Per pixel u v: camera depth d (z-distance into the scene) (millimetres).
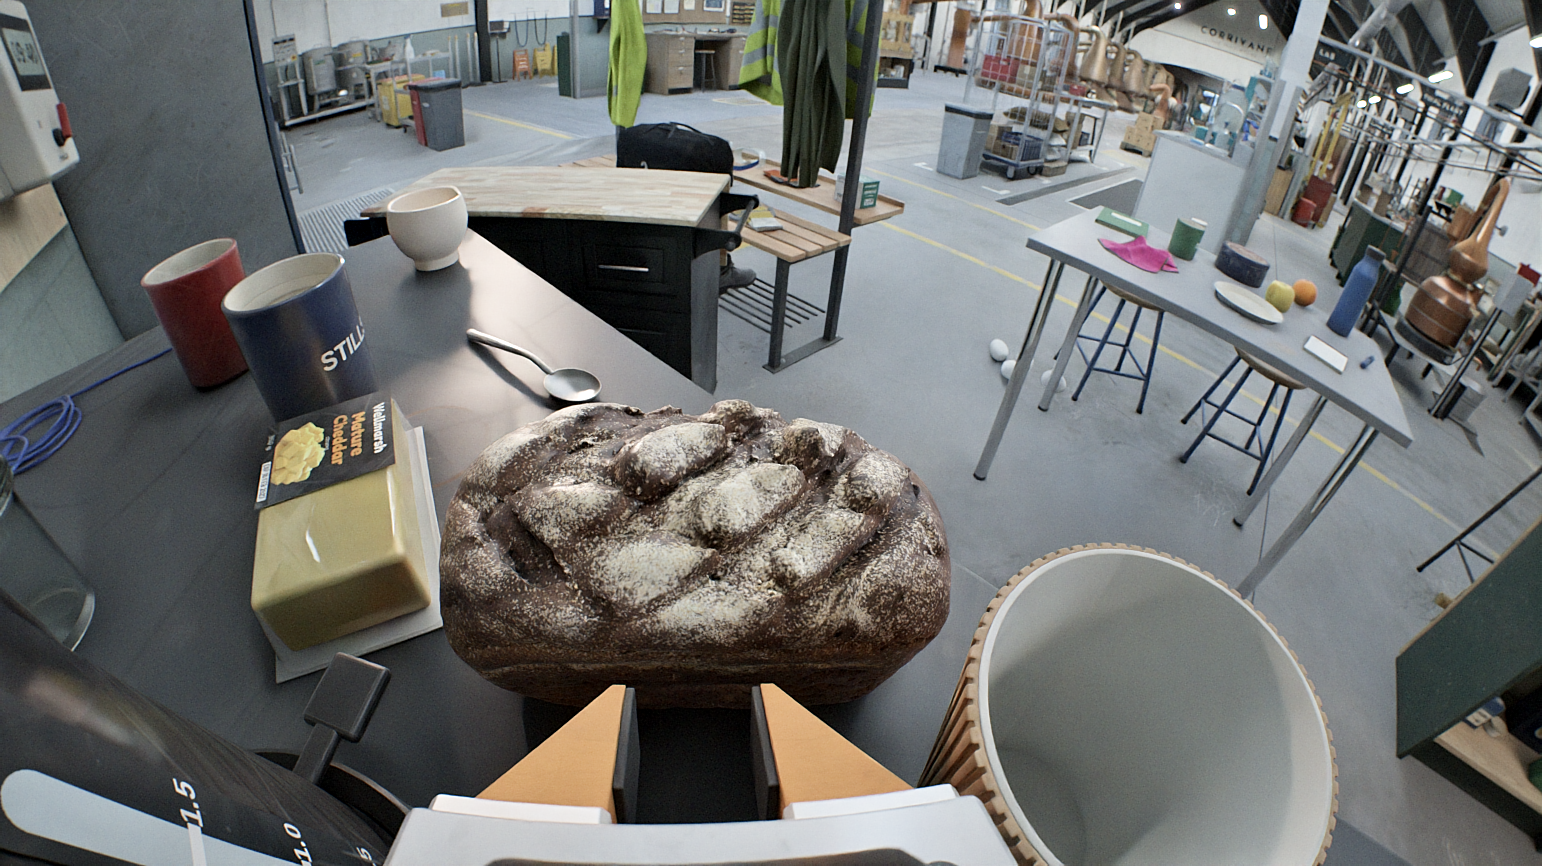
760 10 1772
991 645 118
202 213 751
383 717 183
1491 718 800
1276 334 1011
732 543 156
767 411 203
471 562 151
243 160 771
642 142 2004
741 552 160
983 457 1625
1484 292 2214
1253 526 1597
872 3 1444
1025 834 86
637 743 117
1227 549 1510
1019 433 1870
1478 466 2109
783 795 89
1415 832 758
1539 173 3303
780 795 92
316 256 292
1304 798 91
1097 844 162
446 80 4211
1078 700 174
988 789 93
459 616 151
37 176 328
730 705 198
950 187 4338
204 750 77
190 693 164
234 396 319
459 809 71
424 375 357
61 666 50
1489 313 3707
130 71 525
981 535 1502
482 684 203
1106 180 5903
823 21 1495
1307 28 2042
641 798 179
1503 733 789
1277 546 1088
